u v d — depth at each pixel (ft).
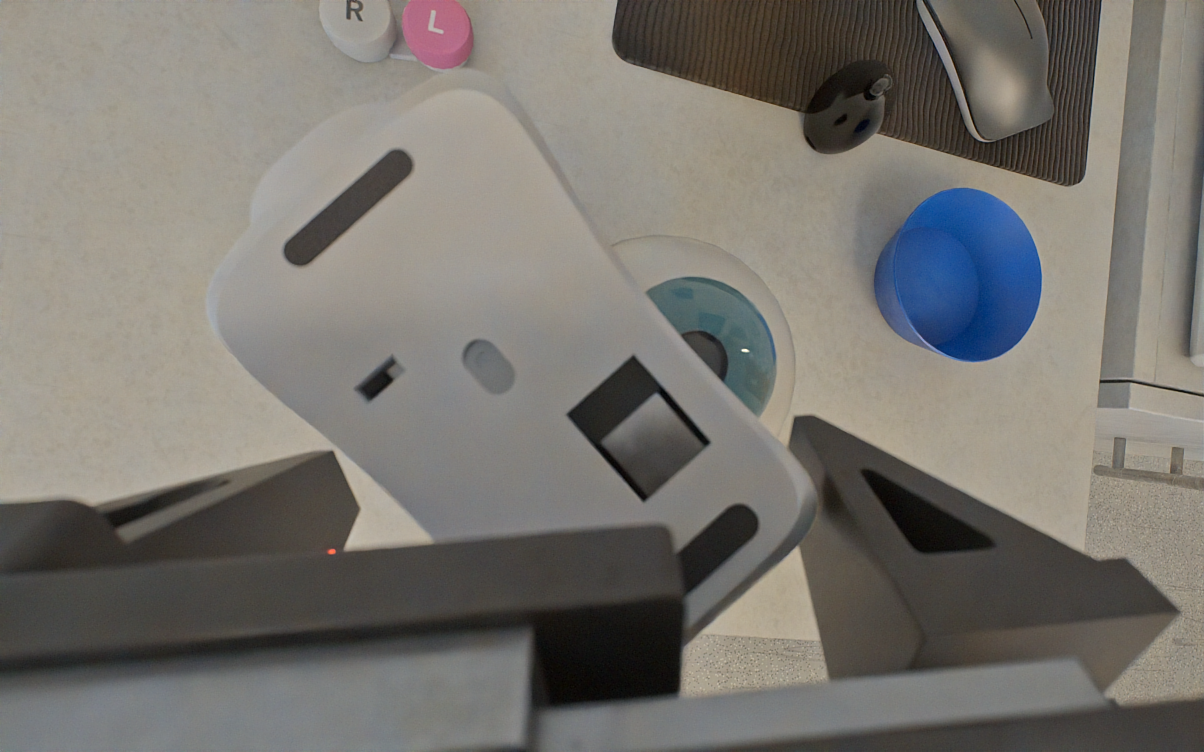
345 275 0.273
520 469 0.271
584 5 0.848
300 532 0.275
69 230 0.694
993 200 0.886
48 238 0.689
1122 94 1.076
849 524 0.259
